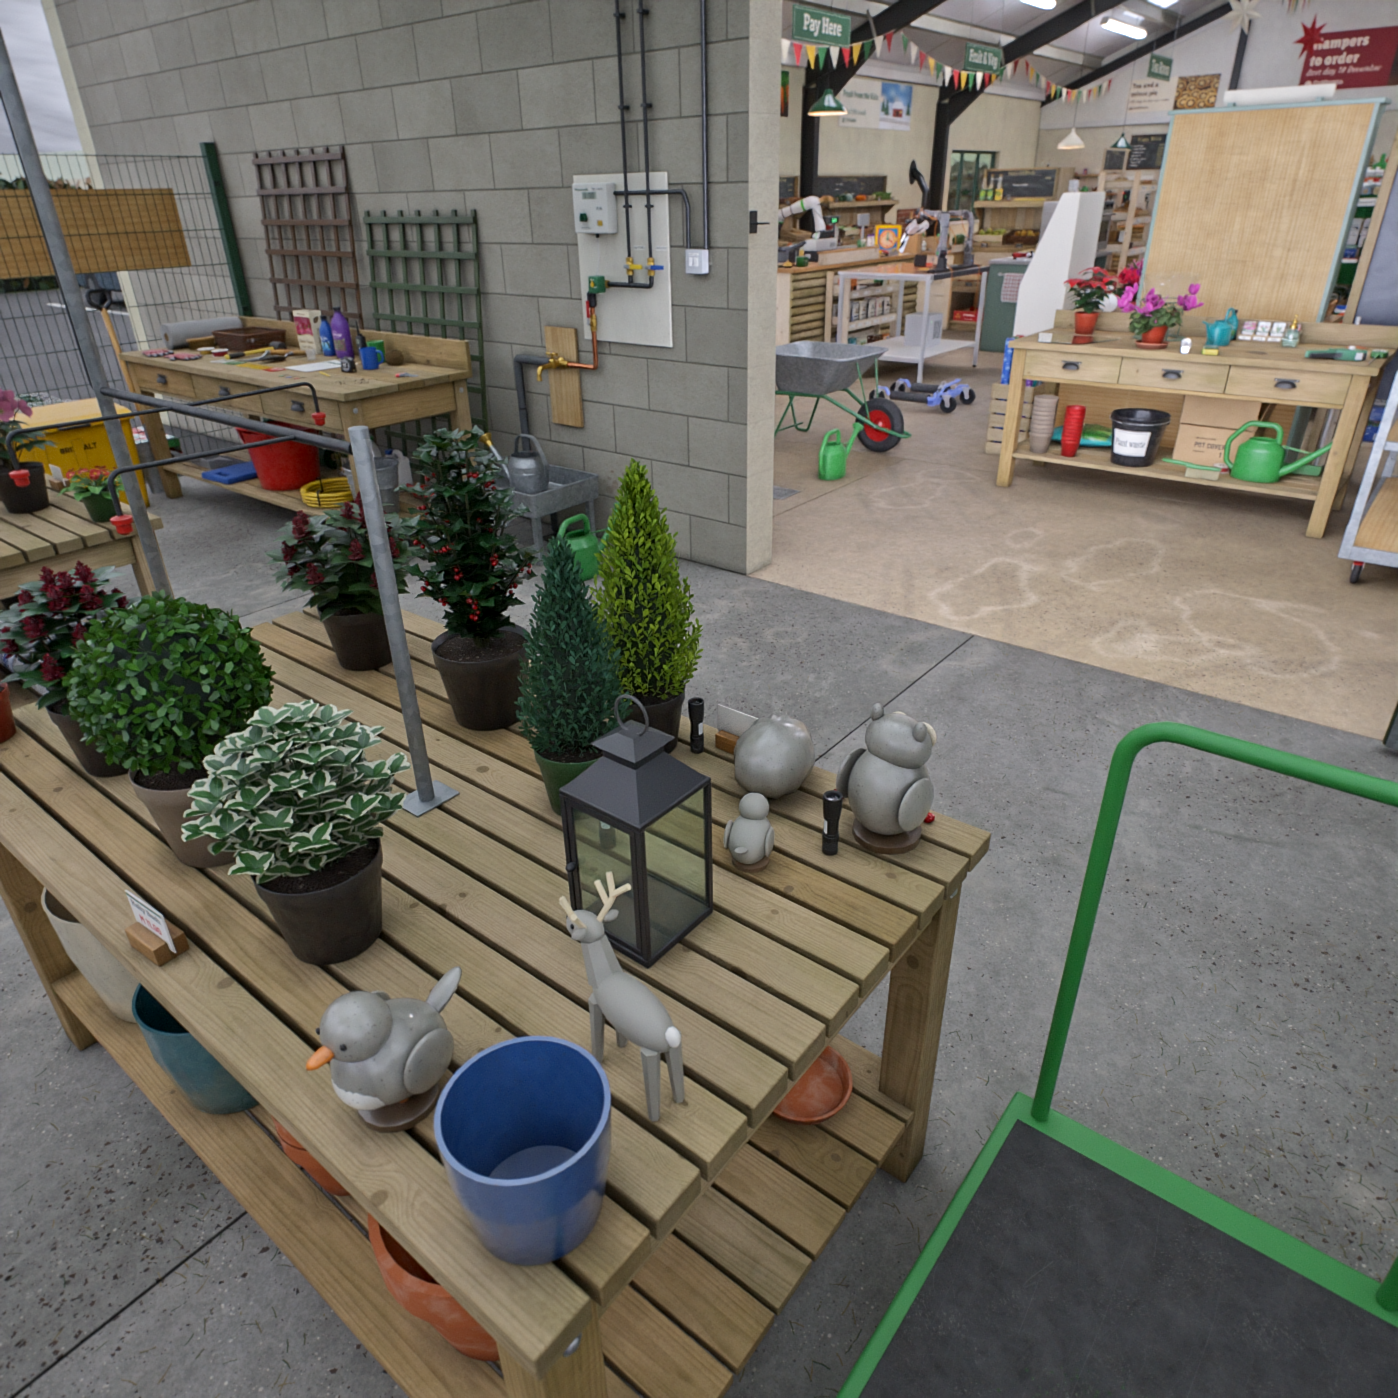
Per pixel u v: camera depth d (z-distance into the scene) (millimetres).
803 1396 1365
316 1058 864
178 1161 1721
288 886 1103
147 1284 1526
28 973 2151
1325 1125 1739
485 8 4003
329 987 1118
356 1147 929
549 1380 830
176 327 5266
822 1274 1518
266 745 1034
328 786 1017
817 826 1383
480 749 1608
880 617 3839
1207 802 2651
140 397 1551
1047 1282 1307
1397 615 3755
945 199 15950
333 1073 903
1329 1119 1750
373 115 4674
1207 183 5033
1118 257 15964
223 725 1217
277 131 5195
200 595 4204
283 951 1174
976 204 11062
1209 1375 1201
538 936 1188
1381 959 2105
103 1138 1766
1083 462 5146
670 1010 1076
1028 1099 1573
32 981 2128
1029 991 2043
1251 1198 1617
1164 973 2081
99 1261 1561
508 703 1631
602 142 3890
